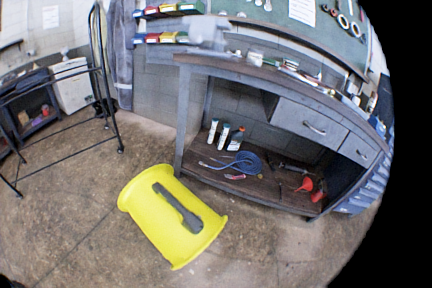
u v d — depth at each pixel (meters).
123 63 1.326
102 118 1.678
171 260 0.332
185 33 0.841
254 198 0.668
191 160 0.935
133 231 0.627
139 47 1.204
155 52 1.133
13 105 1.105
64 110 1.750
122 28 1.099
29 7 0.653
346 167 0.351
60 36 1.454
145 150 1.225
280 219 0.587
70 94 1.640
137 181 0.539
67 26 1.466
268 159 0.889
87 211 0.687
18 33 0.746
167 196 0.421
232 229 0.619
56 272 0.236
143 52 1.214
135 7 0.900
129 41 1.135
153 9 0.728
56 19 1.212
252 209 0.712
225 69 0.437
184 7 0.632
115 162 1.086
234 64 0.386
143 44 1.162
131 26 1.047
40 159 0.983
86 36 1.526
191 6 0.609
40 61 1.333
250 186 0.723
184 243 0.339
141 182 0.540
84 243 0.493
